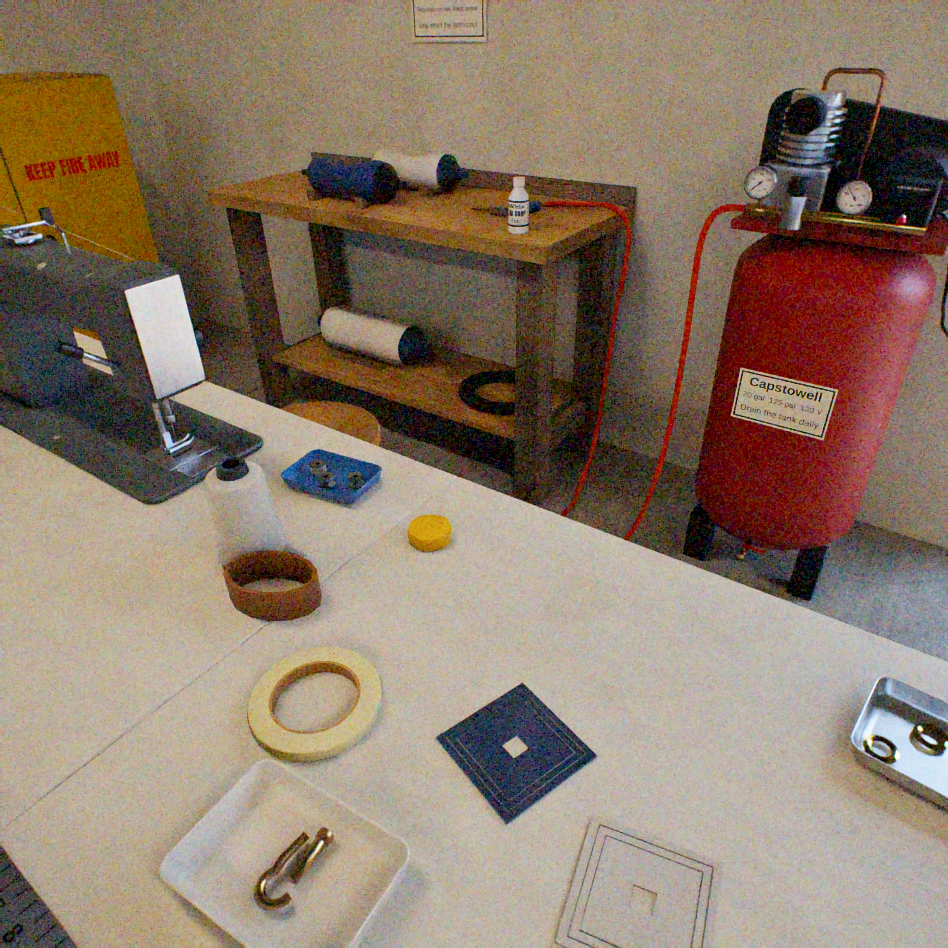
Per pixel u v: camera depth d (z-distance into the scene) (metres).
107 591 0.711
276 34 2.468
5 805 0.518
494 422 2.146
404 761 0.542
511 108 2.090
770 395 1.519
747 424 1.593
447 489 0.854
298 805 0.510
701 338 2.079
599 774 0.530
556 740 0.553
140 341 0.776
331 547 0.764
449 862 0.477
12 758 0.551
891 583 1.834
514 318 2.440
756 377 1.518
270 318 2.546
